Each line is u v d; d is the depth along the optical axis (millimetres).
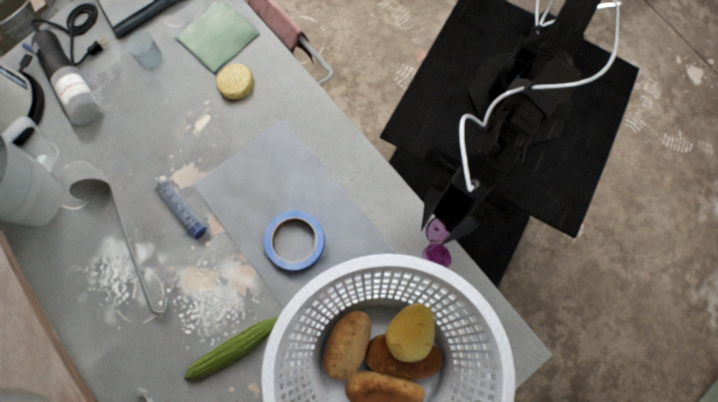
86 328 860
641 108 1899
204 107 969
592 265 1741
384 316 858
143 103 973
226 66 962
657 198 1803
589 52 1044
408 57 1954
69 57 1006
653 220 1781
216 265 890
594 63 1037
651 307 1699
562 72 645
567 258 1749
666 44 1978
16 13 1081
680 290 1713
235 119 961
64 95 913
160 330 861
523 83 645
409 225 906
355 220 905
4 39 1133
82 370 841
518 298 1716
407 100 1014
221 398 831
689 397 1612
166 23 1021
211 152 945
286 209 911
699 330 1673
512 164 669
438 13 2007
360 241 895
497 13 1068
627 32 1990
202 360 816
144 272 887
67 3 1250
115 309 870
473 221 699
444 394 780
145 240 902
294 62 992
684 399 1611
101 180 924
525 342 852
